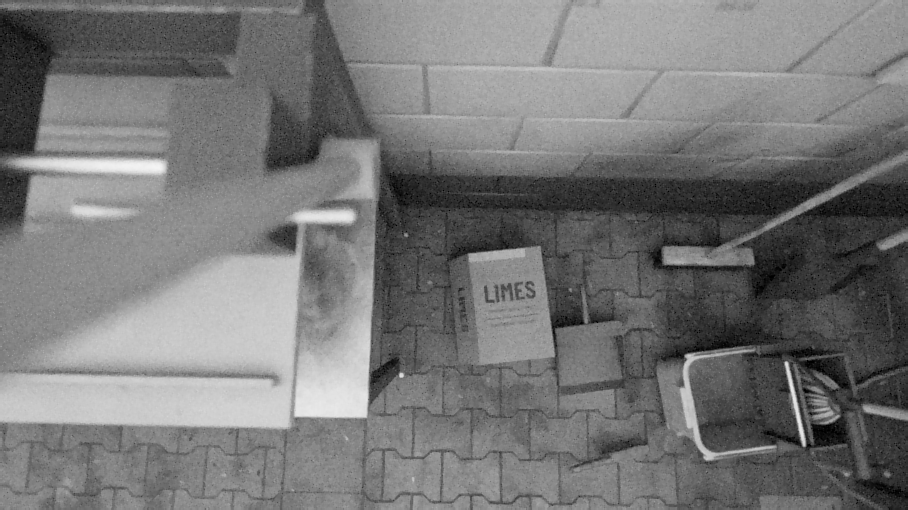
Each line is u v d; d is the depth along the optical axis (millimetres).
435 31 716
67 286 103
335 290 971
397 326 1731
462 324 1669
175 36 507
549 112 980
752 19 671
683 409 1439
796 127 1030
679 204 1686
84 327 112
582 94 901
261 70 454
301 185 276
